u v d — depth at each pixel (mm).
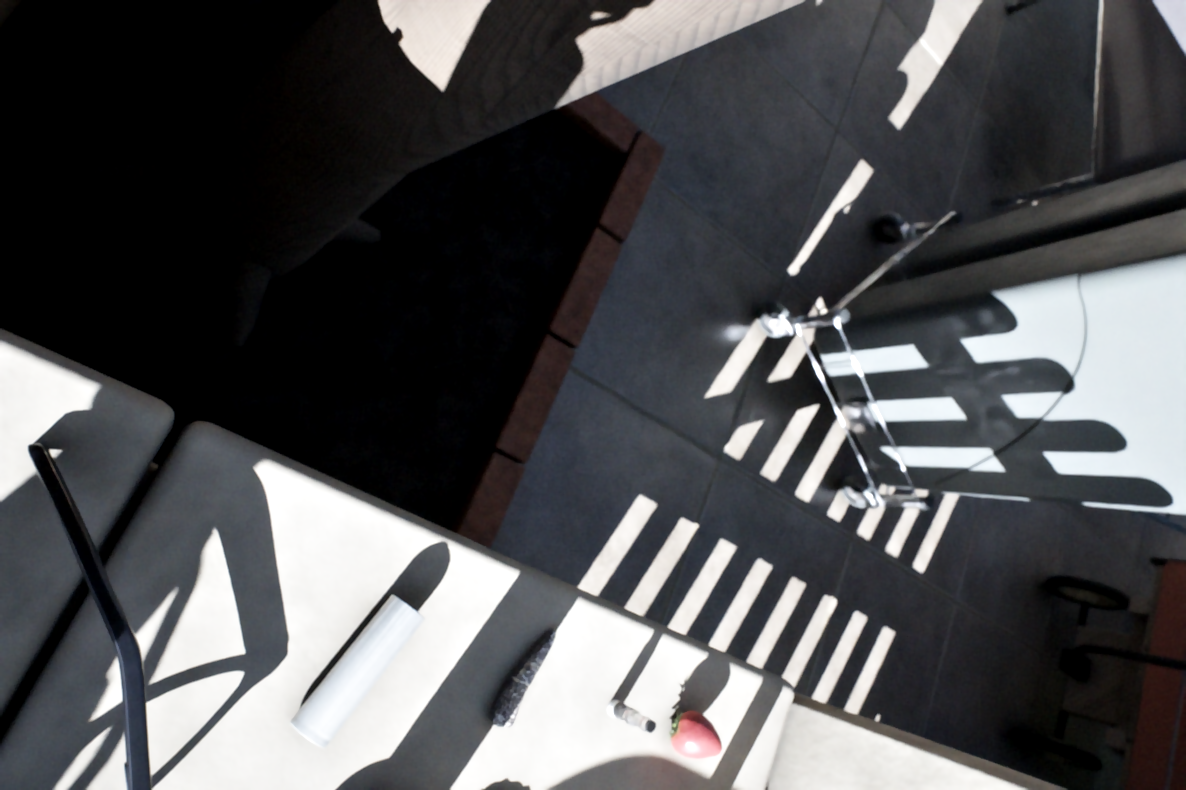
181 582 307
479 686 370
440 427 1254
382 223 1220
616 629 413
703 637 1603
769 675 472
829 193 1881
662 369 1583
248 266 1037
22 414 282
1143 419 1193
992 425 1420
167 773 300
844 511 1848
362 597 344
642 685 420
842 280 1888
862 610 1864
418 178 1258
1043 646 2277
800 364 1795
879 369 1552
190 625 307
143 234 1046
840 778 435
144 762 262
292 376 1139
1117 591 2116
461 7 491
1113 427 1237
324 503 337
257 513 323
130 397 302
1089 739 2388
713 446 1644
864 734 436
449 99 566
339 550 340
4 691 276
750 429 1702
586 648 403
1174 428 1165
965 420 1460
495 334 1314
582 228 1420
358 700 325
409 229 1241
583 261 1377
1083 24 2617
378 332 1208
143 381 1035
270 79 750
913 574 1976
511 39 483
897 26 2064
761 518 1705
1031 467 1402
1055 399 1295
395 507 359
